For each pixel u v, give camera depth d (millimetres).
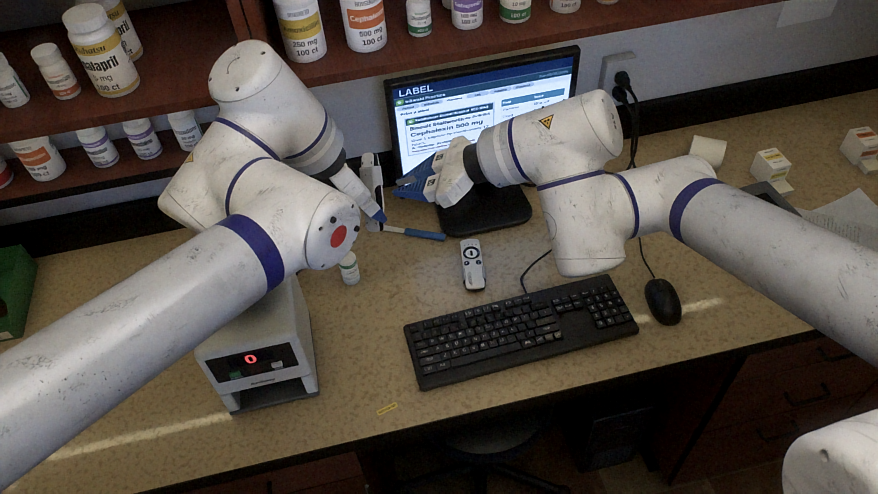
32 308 1410
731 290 1340
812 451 441
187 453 1176
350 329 1329
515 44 1023
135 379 611
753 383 1437
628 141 1650
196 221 810
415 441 2111
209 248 682
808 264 671
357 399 1227
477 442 1481
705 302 1324
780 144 1613
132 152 1310
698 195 852
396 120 1260
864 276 619
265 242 715
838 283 635
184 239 1516
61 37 1099
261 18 919
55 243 1485
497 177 972
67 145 1329
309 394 1224
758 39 1538
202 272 663
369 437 1177
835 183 1517
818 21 1539
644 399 1764
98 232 1489
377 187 1102
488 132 973
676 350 1257
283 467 1185
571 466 2030
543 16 1058
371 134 1485
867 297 605
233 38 1067
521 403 1213
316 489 1325
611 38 1439
